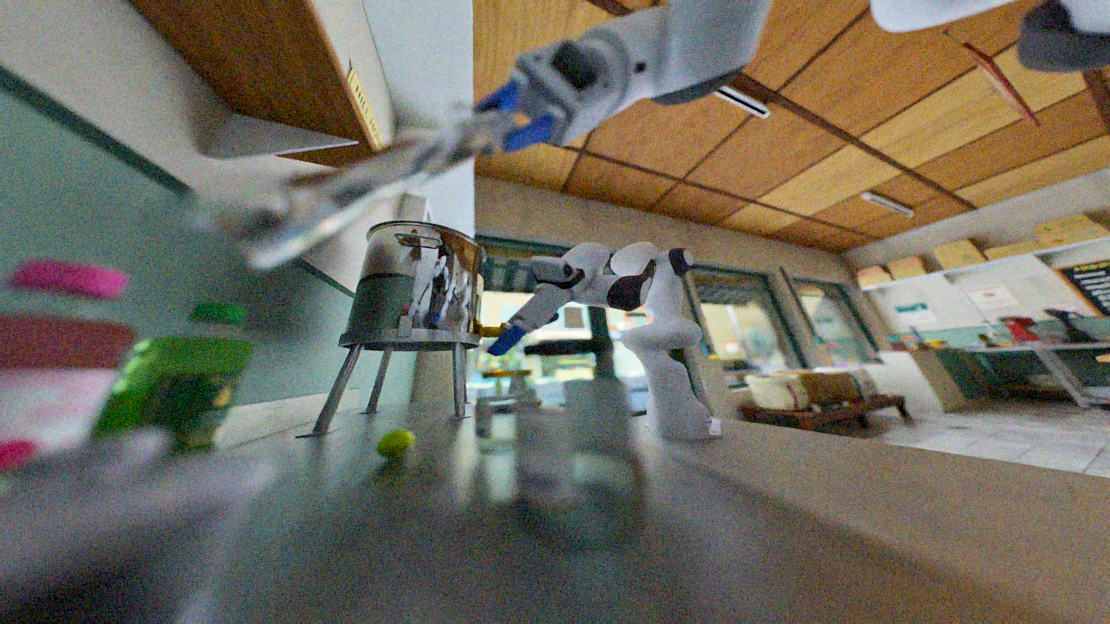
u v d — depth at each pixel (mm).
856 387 2487
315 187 121
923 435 1861
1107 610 160
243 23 260
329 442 354
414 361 1473
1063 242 2761
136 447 99
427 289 542
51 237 206
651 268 542
